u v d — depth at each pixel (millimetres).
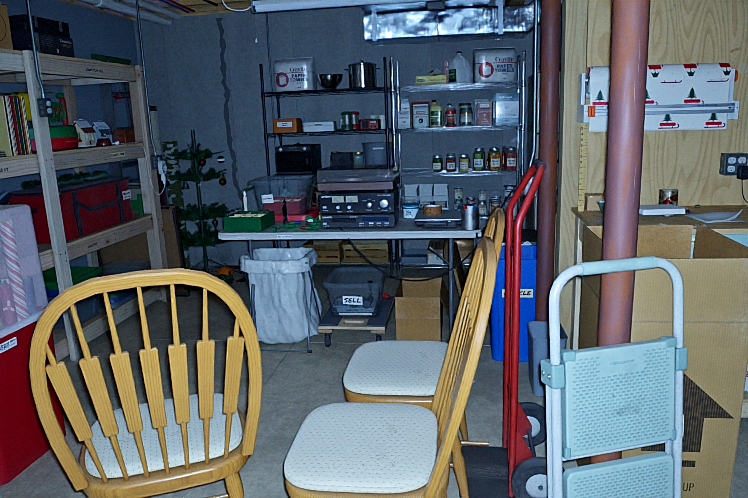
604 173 2888
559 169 2985
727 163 2736
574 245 2970
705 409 1803
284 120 5023
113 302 4083
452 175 4904
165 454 1604
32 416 2479
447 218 3409
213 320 4245
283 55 5309
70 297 1335
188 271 1415
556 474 1579
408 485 1508
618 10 1464
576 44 2769
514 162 4844
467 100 5179
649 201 2888
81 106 4675
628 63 1473
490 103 4765
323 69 5289
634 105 1493
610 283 1615
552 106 2861
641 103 1496
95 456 1547
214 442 1717
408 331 3609
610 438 1593
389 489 1507
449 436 1395
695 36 2687
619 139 1523
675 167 2834
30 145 3275
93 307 3917
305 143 5468
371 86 4943
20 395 2408
